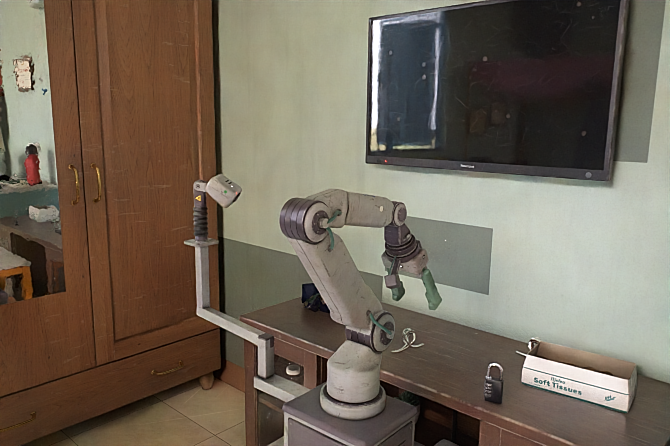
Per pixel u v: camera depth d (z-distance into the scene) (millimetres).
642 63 1293
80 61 1907
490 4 1434
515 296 1580
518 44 1398
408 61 1623
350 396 994
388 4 1747
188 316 2384
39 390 1949
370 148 1758
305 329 1644
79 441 2134
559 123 1354
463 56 1504
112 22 1973
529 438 1132
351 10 1849
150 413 2346
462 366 1407
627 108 1326
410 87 1630
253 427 1795
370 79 1725
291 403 1045
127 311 2162
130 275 2152
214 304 2471
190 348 2406
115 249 2096
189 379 2423
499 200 1577
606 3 1252
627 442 1078
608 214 1385
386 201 1020
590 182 1404
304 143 2075
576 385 1238
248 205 2346
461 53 1506
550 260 1499
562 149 1357
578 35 1300
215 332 2496
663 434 1108
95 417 2308
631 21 1298
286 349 1634
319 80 1985
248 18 2200
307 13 1984
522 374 1311
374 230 1899
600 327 1432
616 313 1401
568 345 1494
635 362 1385
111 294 2105
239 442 2143
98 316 2075
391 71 1668
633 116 1320
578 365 1344
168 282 2282
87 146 1963
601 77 1278
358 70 1860
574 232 1446
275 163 2198
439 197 1709
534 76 1381
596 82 1286
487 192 1598
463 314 1703
